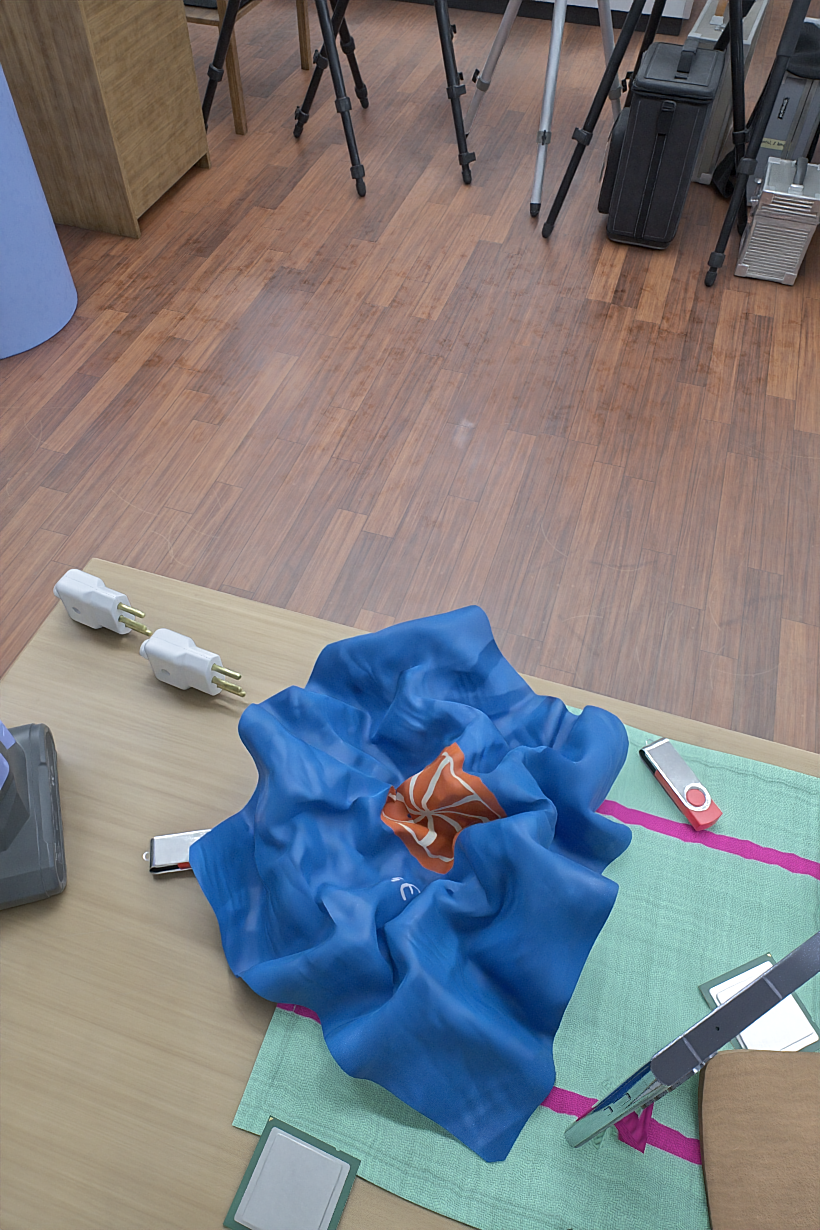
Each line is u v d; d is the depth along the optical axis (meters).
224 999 0.412
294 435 1.871
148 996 0.413
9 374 1.992
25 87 2.132
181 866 0.447
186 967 0.421
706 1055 0.251
